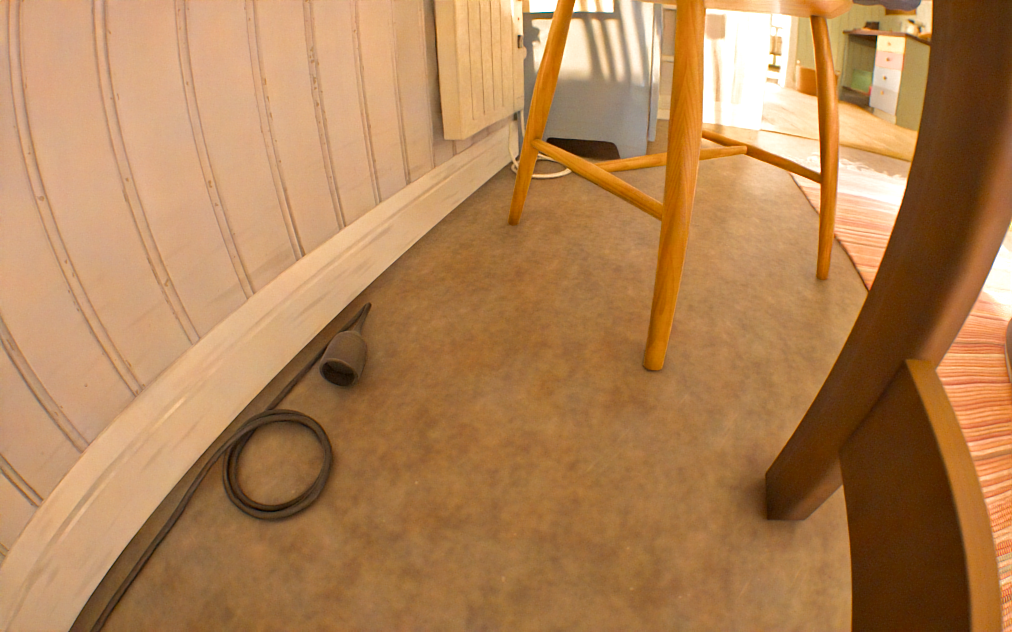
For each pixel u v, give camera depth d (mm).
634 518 282
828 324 477
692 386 409
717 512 276
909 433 130
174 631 124
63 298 170
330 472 313
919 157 149
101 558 135
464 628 200
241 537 233
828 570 201
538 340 485
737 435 345
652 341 423
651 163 558
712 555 242
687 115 347
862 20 3198
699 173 1029
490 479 321
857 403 184
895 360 156
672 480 311
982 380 314
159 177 260
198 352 313
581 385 420
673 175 369
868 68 3443
